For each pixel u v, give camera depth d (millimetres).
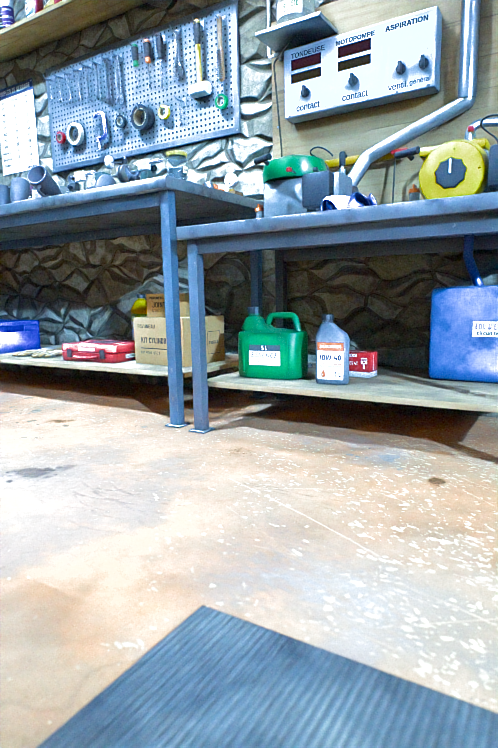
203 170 2521
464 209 1287
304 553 989
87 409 2303
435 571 915
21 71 3089
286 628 769
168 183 1792
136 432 1895
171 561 970
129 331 2942
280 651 713
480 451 1583
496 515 1135
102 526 1125
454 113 1833
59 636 763
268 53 2229
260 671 676
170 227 1846
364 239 1465
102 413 2217
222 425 1968
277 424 1964
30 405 2417
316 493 1282
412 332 2110
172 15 2482
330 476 1398
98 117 2798
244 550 1006
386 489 1298
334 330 1728
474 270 1810
